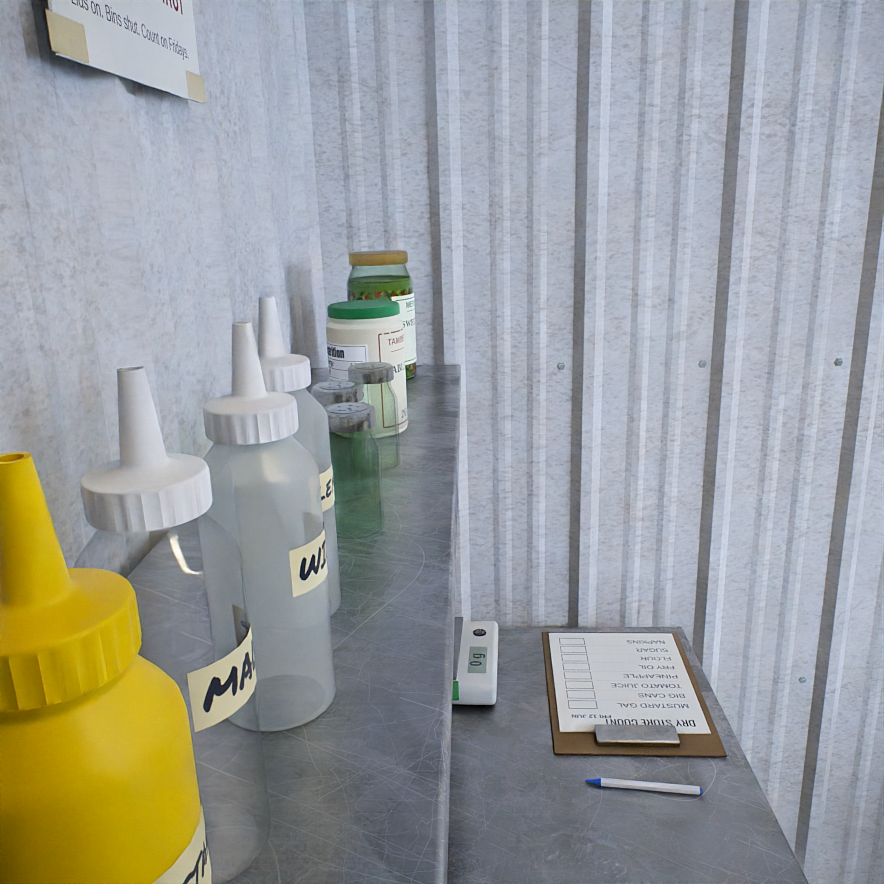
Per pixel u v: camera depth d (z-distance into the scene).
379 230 1.315
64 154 0.536
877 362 1.341
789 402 1.378
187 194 0.779
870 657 1.512
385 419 0.891
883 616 1.485
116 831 0.189
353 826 0.346
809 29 1.210
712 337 1.350
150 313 0.641
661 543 1.456
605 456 1.415
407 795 0.363
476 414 1.399
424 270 1.331
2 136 0.464
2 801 0.179
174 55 0.689
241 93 0.975
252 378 0.378
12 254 0.476
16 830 0.179
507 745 1.122
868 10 1.204
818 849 1.637
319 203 1.305
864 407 1.361
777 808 1.616
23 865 0.182
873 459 1.403
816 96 1.240
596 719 1.162
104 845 0.188
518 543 1.467
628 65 1.235
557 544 1.465
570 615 1.502
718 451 1.390
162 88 0.661
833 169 1.266
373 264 1.104
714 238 1.304
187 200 0.778
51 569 0.190
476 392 1.388
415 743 0.397
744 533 1.449
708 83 1.239
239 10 0.970
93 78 0.575
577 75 1.240
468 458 1.423
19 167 0.480
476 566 1.482
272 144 1.111
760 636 1.506
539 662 1.317
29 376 0.493
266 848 0.336
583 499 1.422
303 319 1.306
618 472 1.423
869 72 1.228
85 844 0.185
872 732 1.557
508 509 1.446
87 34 0.531
